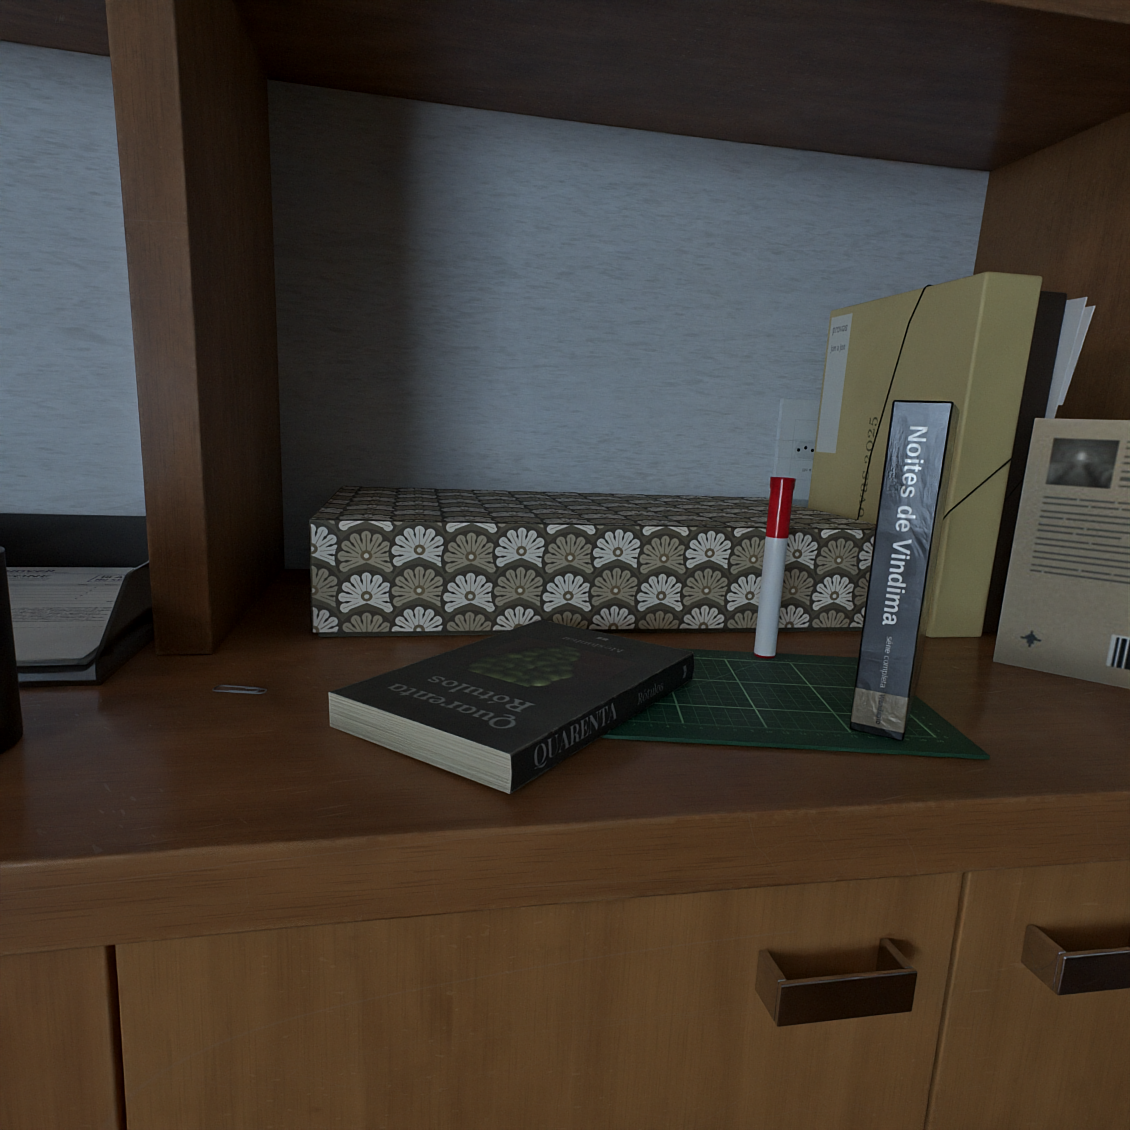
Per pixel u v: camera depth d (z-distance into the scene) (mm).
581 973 377
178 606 528
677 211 844
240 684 486
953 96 708
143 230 478
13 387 755
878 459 749
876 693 438
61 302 748
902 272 910
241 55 631
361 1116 369
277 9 610
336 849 317
